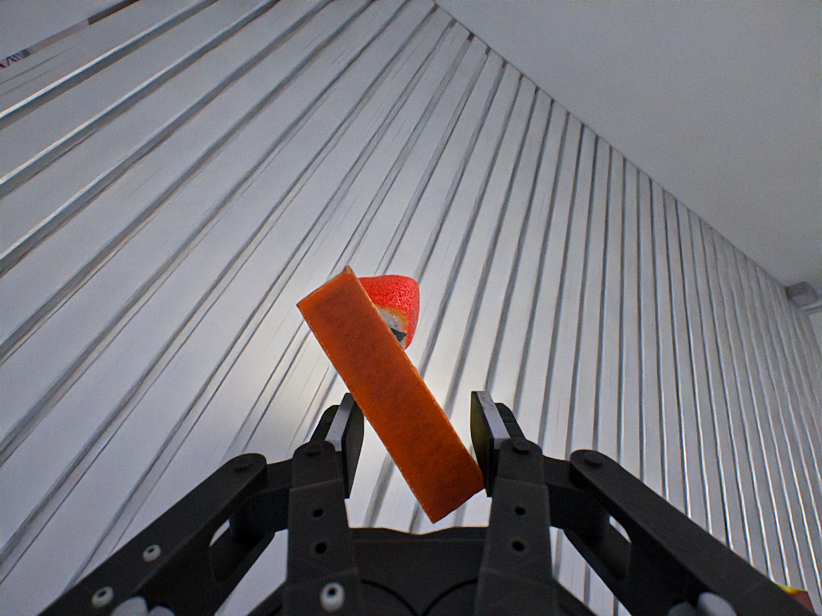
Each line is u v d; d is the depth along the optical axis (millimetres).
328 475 94
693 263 695
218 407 262
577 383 432
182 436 256
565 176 597
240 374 276
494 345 412
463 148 504
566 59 626
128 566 69
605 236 593
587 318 485
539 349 424
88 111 299
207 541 80
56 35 1061
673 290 614
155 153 311
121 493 223
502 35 628
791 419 634
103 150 293
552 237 518
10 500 202
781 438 589
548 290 471
